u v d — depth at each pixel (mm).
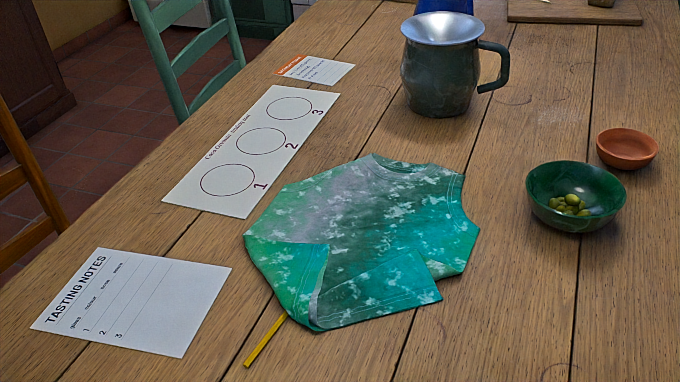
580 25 1337
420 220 825
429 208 845
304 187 903
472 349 650
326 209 857
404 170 925
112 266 789
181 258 796
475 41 974
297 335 680
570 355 639
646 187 858
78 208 2146
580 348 643
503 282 727
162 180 945
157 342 682
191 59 1438
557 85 1119
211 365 654
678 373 611
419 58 978
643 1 1428
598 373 616
